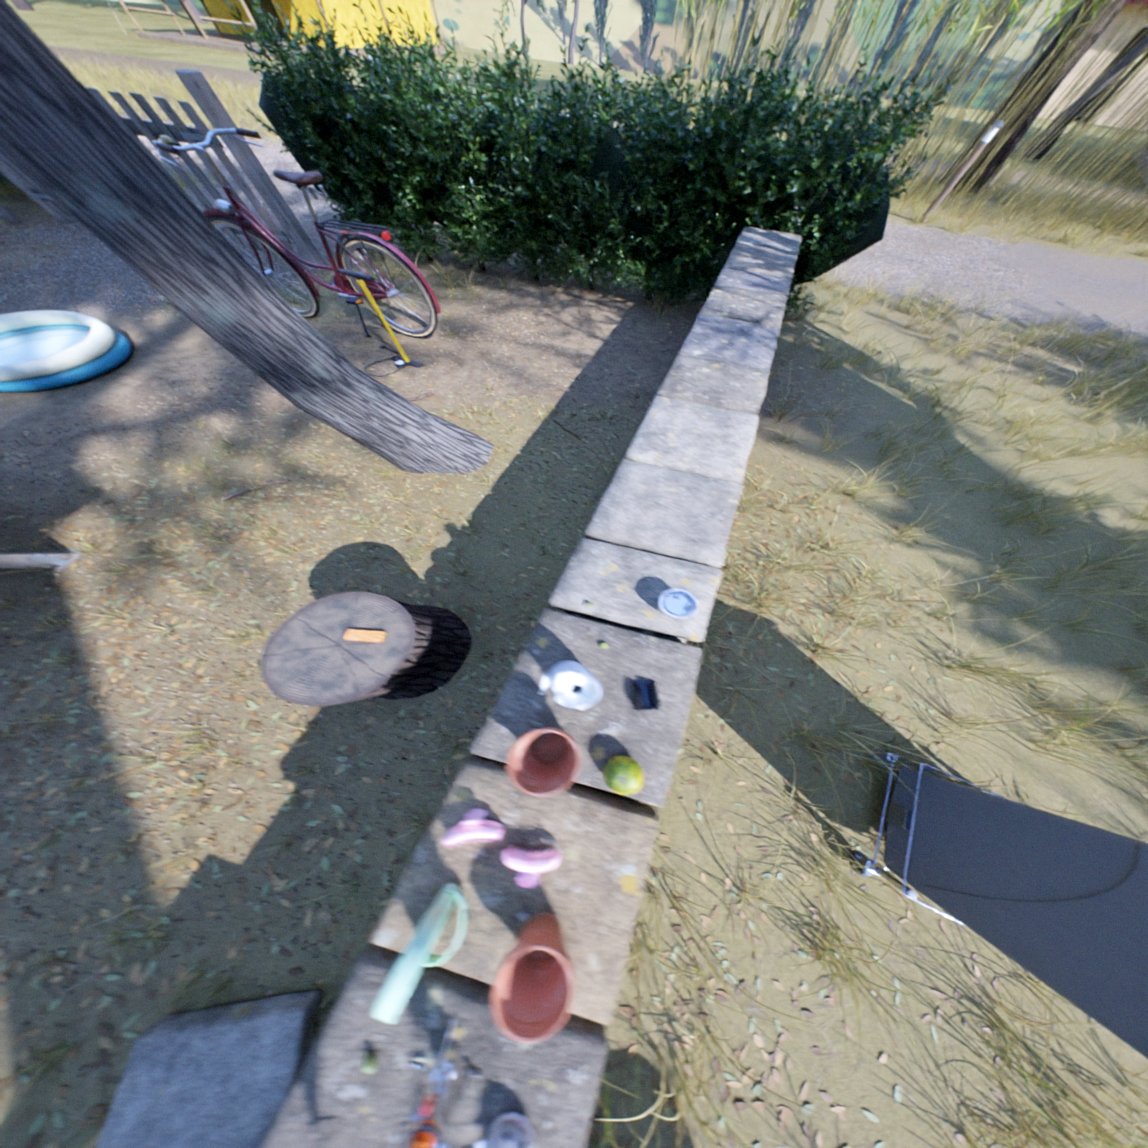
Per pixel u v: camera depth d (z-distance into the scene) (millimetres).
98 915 993
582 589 868
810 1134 859
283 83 2340
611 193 2489
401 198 2847
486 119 2272
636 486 1059
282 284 2965
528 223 2803
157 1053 833
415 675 1135
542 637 799
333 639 1019
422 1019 498
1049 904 724
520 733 694
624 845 612
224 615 1456
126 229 888
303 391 1340
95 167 810
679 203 2355
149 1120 785
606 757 680
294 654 992
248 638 1385
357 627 1042
